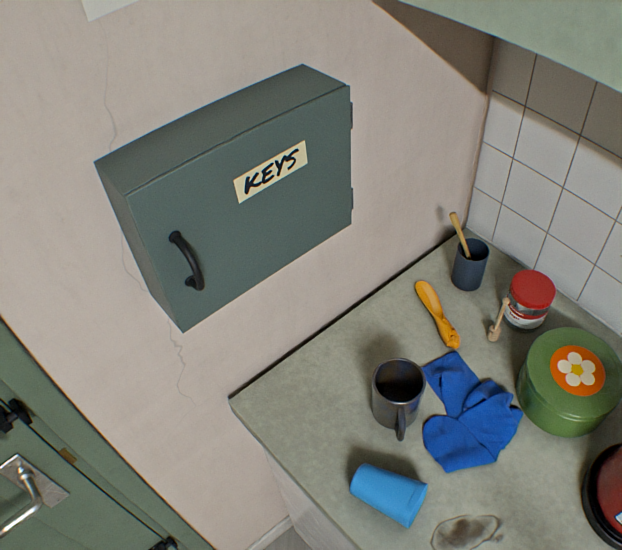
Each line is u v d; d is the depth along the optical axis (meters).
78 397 0.627
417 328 0.928
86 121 0.424
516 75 0.767
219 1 0.435
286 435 0.811
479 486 0.747
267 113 0.485
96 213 0.492
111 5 0.370
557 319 0.929
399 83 0.685
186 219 0.479
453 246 1.048
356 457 0.785
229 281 0.577
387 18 0.590
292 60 0.541
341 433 0.810
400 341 0.912
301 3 0.497
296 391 0.858
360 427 0.815
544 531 0.698
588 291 0.910
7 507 0.661
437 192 0.946
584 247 0.863
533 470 0.757
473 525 0.712
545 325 0.922
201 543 1.172
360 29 0.574
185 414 0.822
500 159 0.903
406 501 0.680
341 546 0.989
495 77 0.802
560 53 0.393
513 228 0.977
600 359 0.785
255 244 0.570
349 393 0.853
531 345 0.818
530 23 0.397
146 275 0.555
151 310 0.631
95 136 0.440
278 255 0.610
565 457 0.766
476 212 1.034
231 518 1.232
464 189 1.014
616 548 0.666
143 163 0.445
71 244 0.492
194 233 0.497
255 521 1.363
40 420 0.600
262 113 0.485
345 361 0.891
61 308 0.529
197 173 0.454
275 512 1.427
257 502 1.282
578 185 0.800
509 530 0.703
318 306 0.904
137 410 0.729
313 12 0.515
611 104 0.667
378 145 0.741
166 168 0.437
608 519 0.666
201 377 0.792
